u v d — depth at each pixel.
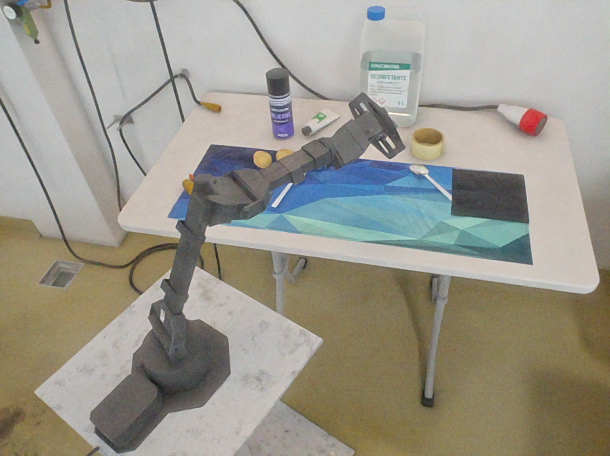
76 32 1.672
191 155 1.426
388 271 2.062
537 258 1.082
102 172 2.074
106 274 2.145
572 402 1.628
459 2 1.324
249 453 1.418
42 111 1.753
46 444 1.636
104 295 2.064
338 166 0.910
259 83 1.648
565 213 1.173
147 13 1.560
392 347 1.811
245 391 0.983
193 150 1.443
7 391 1.781
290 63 1.569
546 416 1.601
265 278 2.076
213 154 1.422
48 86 1.715
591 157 1.559
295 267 2.108
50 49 1.705
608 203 1.666
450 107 1.507
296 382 1.737
